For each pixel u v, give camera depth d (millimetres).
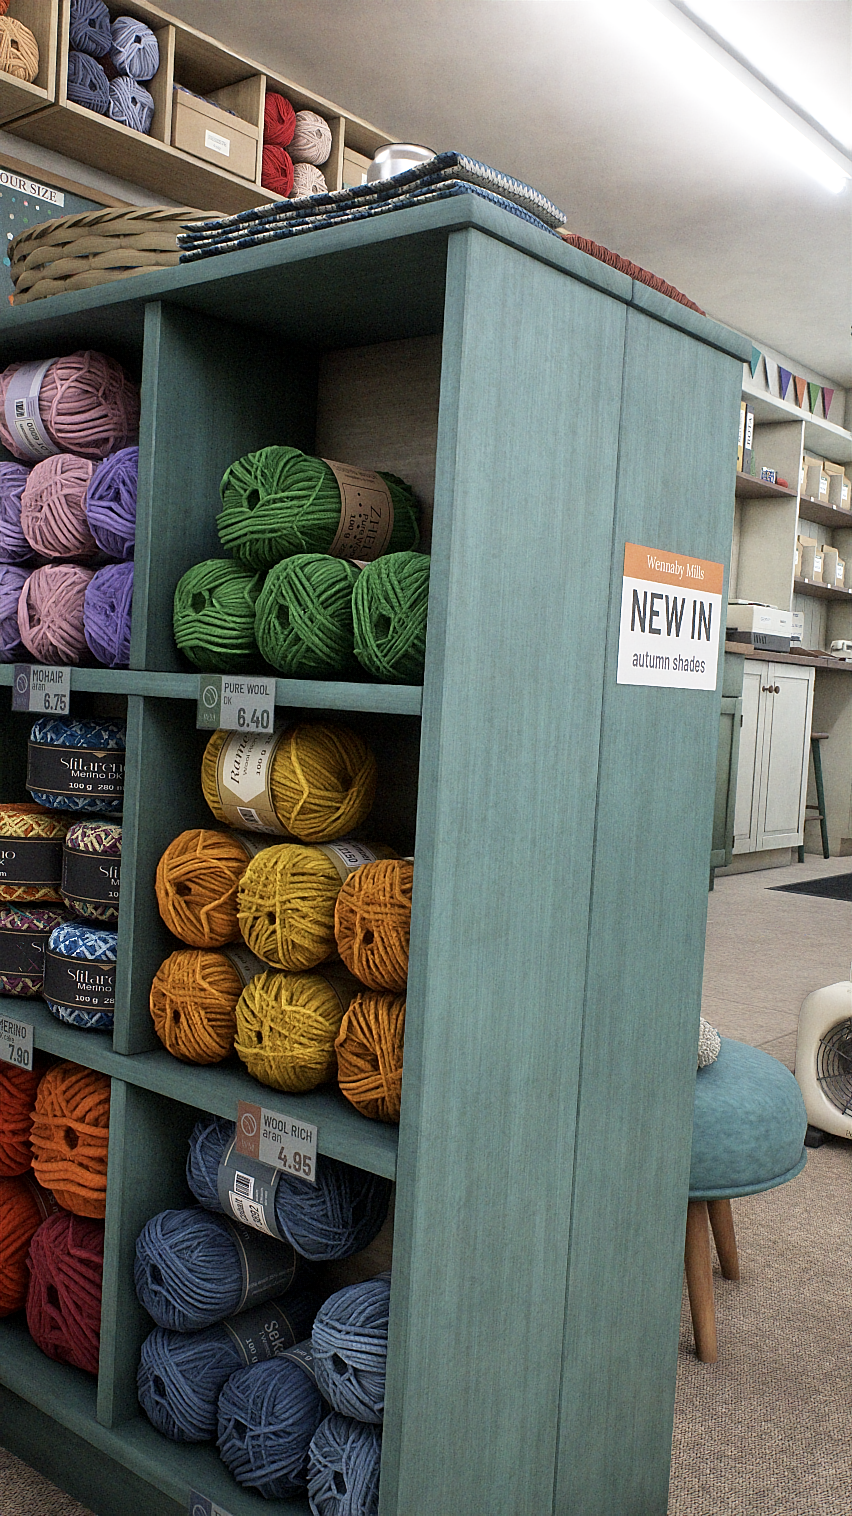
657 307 936
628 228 4607
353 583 888
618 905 964
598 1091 962
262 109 3303
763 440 5841
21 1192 1155
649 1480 1070
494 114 3756
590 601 905
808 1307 1501
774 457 5808
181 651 1004
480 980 840
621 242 4752
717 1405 1280
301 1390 931
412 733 1032
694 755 1036
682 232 4617
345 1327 867
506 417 817
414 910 806
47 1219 1102
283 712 1091
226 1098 918
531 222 853
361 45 3394
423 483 1023
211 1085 934
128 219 1037
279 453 914
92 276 1055
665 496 972
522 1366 912
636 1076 1004
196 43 3155
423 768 801
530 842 871
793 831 5617
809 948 3755
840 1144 2071
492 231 788
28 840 1108
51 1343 1077
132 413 1113
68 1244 1060
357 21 3272
